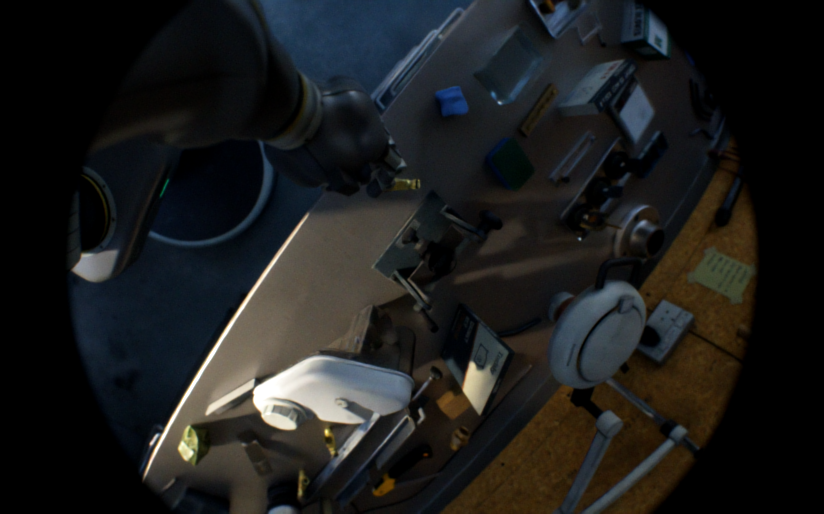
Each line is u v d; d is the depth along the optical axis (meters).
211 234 1.061
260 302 0.569
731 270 0.652
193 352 1.435
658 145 0.751
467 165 0.607
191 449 0.562
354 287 0.620
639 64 0.655
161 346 1.371
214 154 0.979
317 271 0.584
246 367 0.603
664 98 0.715
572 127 0.654
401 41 1.267
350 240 0.584
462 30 0.515
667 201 0.846
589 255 0.804
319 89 0.233
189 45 0.111
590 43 0.598
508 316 0.782
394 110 0.529
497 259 0.710
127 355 1.325
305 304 0.599
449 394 0.791
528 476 0.786
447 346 0.730
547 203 0.701
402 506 0.937
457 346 0.691
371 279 0.625
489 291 0.734
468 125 0.580
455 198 0.623
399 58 1.290
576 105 0.575
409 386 0.491
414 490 0.922
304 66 1.188
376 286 0.635
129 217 0.413
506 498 0.792
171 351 1.396
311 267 0.578
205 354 1.084
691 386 0.610
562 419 0.808
